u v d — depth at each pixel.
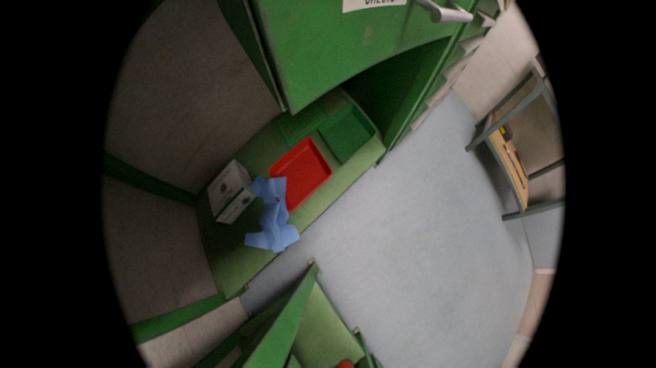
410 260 0.701
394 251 0.718
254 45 0.073
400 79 0.477
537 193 0.532
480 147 0.912
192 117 0.394
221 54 0.342
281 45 0.063
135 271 0.170
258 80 0.531
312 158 0.661
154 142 0.294
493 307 0.550
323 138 0.686
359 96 0.770
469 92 0.947
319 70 0.094
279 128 0.711
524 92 0.431
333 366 0.425
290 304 0.253
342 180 0.635
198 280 0.449
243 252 0.550
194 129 0.430
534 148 0.487
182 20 0.172
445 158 0.870
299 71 0.084
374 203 0.789
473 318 0.559
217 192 0.498
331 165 0.654
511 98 0.569
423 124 0.944
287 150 0.678
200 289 0.434
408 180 0.825
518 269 0.588
